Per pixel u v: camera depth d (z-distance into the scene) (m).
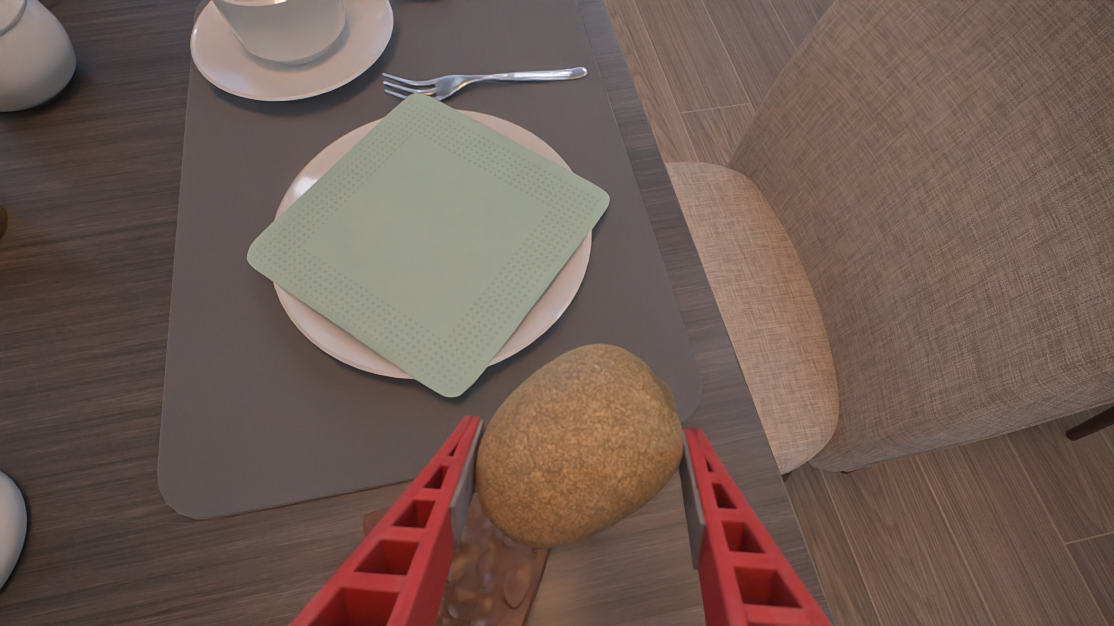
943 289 0.514
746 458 0.317
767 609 0.093
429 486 0.124
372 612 0.100
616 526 0.301
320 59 0.429
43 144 0.404
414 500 0.118
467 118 0.386
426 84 0.425
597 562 0.294
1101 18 0.409
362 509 0.303
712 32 1.550
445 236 0.347
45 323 0.346
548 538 0.122
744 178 0.758
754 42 1.536
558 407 0.119
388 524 0.111
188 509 0.298
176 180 0.392
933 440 0.521
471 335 0.319
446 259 0.340
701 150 1.376
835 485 1.047
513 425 0.124
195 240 0.368
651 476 0.119
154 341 0.342
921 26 0.527
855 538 1.009
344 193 0.359
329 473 0.307
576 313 0.349
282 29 0.383
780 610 0.093
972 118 0.496
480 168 0.369
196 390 0.326
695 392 0.329
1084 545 1.008
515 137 0.385
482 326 0.322
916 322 0.537
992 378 0.458
